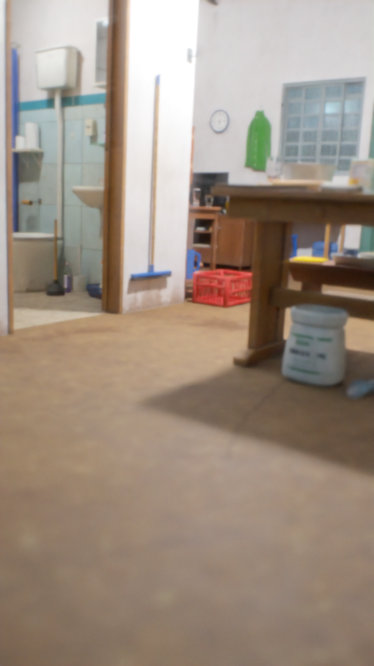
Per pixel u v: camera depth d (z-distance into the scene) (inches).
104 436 68.92
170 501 54.49
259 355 105.83
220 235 259.25
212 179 264.61
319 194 84.31
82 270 182.09
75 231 181.37
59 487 56.03
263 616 39.40
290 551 47.28
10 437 67.15
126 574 43.28
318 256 242.55
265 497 56.12
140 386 88.53
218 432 71.92
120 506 53.11
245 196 93.58
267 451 66.94
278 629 38.20
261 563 45.47
